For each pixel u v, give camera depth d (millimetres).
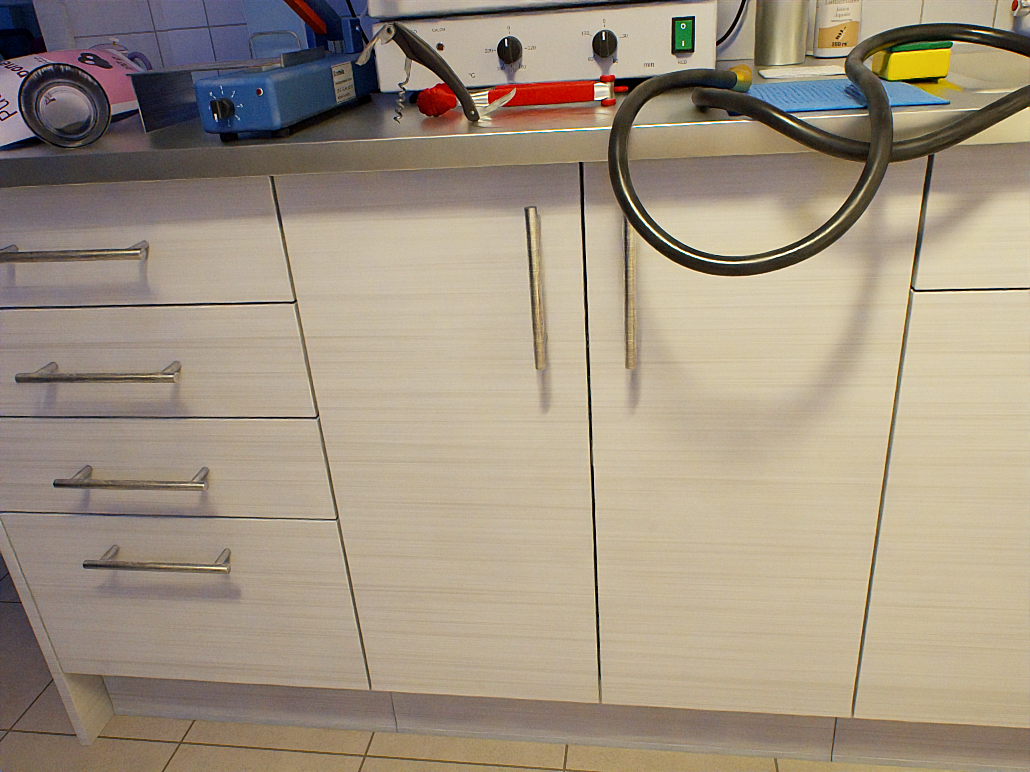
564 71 973
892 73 872
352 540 1049
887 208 783
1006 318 812
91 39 1400
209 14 1347
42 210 909
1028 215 768
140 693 1329
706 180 795
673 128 741
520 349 900
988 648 983
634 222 702
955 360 837
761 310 843
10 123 907
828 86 885
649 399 904
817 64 1120
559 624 1060
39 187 898
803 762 1183
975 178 761
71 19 1390
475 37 970
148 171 829
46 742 1314
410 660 1125
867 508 925
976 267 795
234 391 976
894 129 716
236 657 1170
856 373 858
